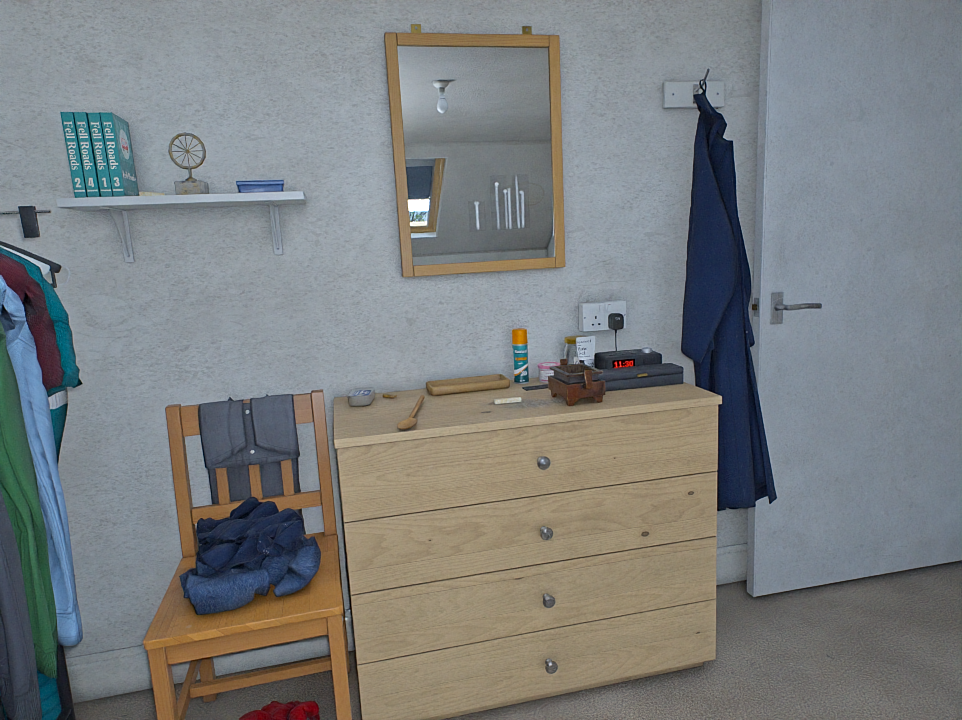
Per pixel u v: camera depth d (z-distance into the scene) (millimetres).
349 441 1506
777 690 1791
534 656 1719
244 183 1662
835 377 2143
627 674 1794
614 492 1690
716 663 1911
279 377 1881
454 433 1559
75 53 1640
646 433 1682
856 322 2125
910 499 2297
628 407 1650
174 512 1880
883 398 2199
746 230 2132
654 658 1804
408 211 1859
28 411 1000
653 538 1739
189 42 1690
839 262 2073
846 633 2023
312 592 1552
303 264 1843
